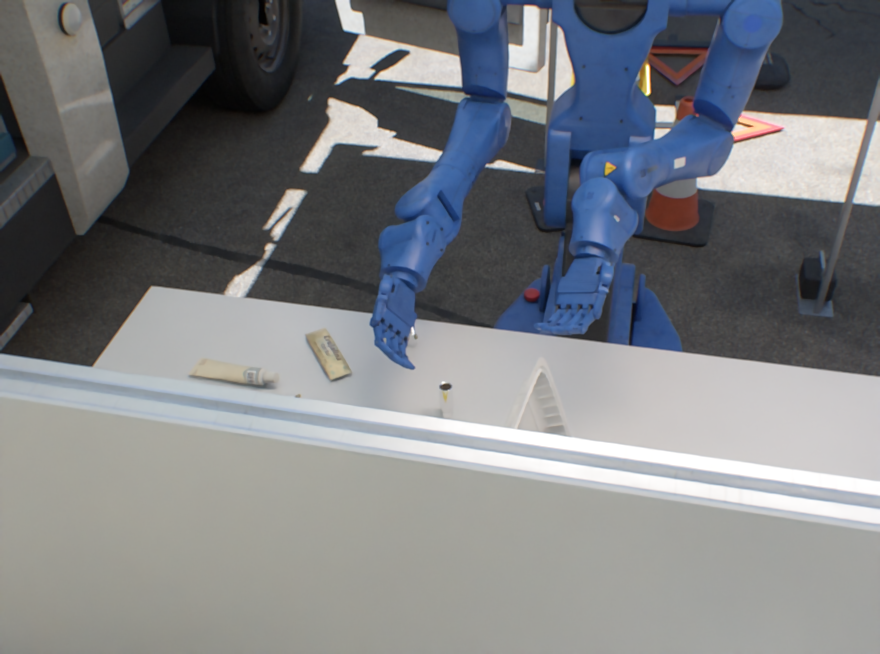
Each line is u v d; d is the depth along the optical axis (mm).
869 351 2805
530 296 2421
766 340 2857
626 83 1687
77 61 2538
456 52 3328
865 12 4588
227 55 3598
